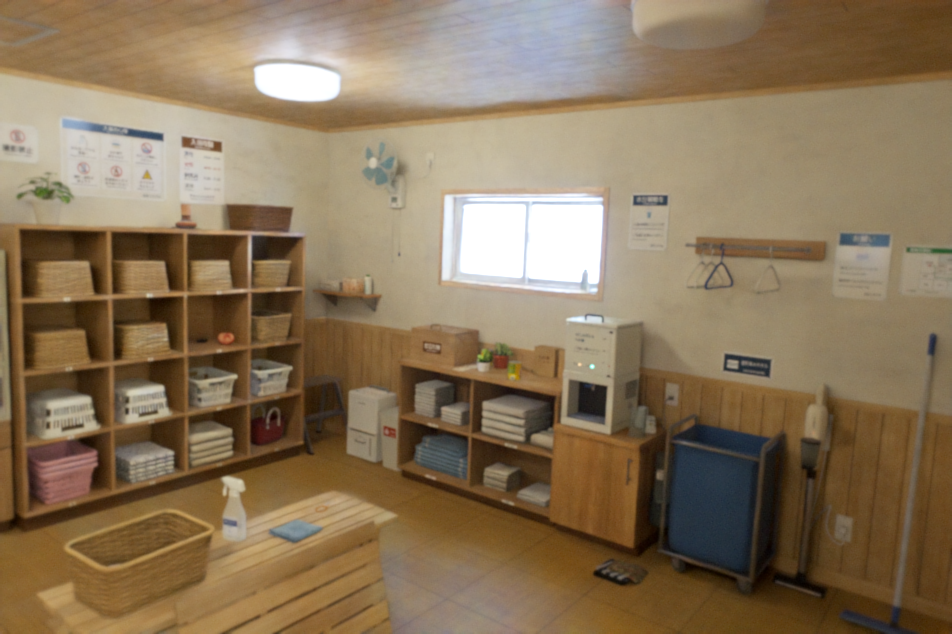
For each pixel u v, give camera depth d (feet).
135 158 13.729
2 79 11.819
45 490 11.865
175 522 8.121
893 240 10.143
